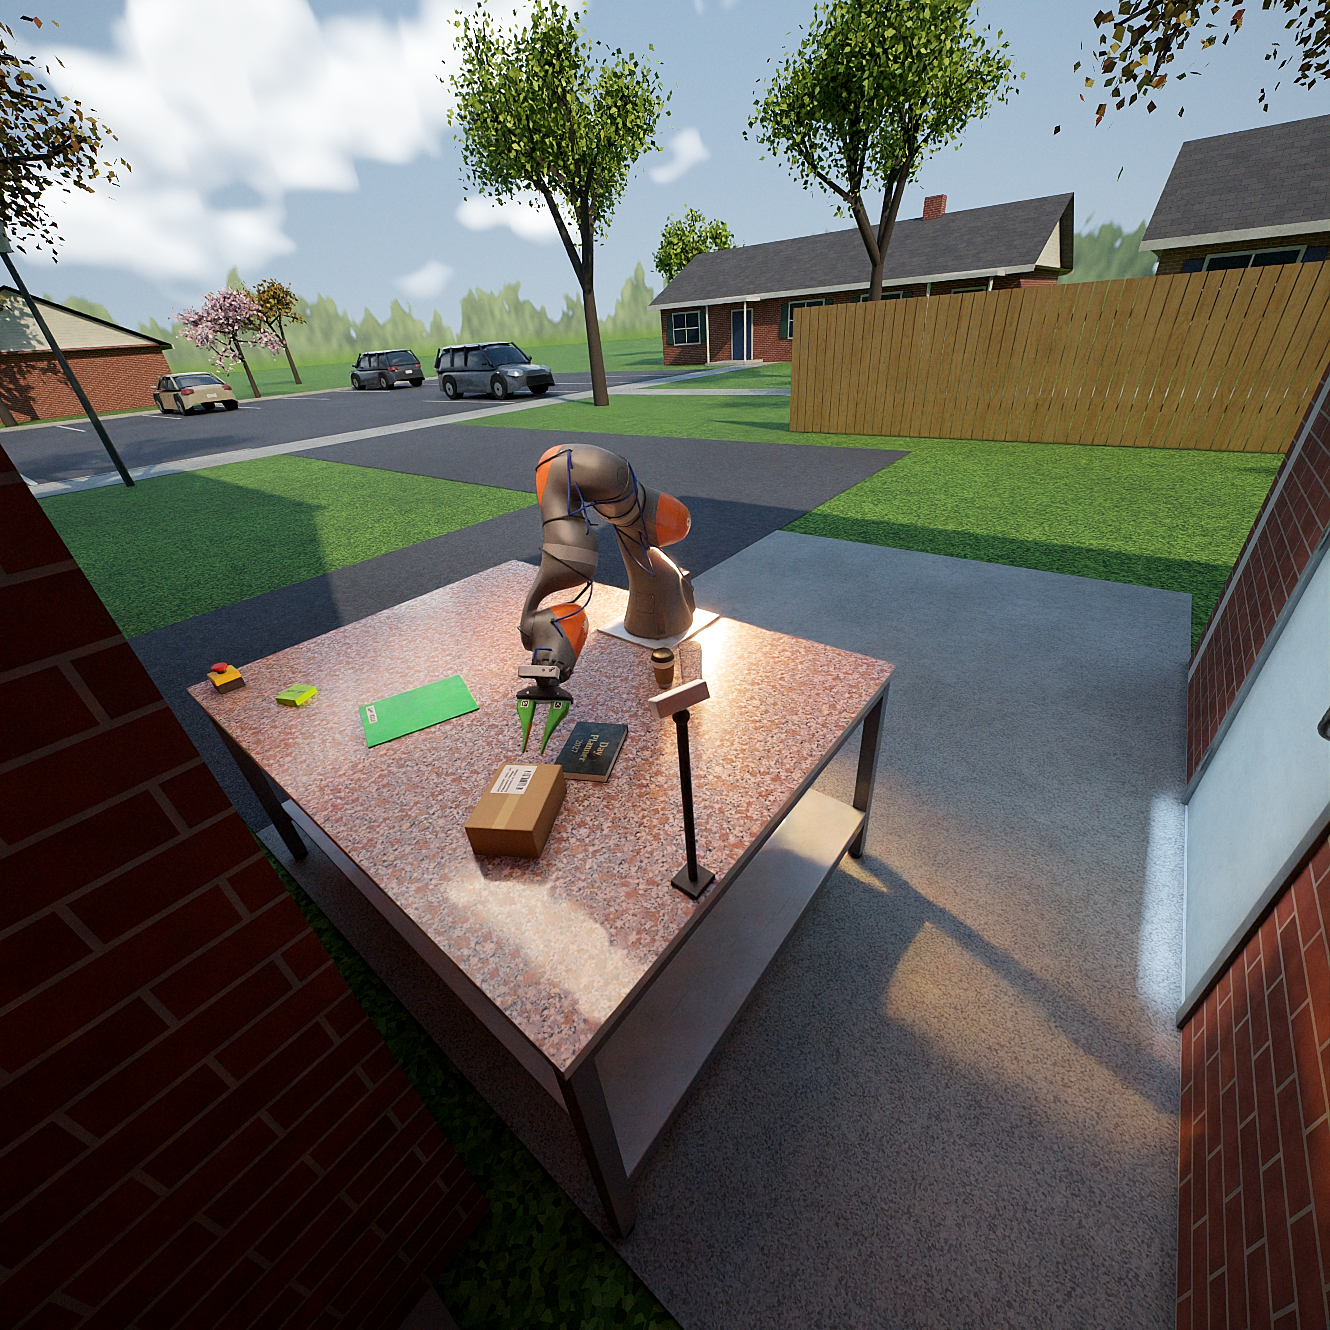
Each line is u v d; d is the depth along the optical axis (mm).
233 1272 791
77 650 499
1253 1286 886
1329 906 1023
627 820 1186
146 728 552
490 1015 1399
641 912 996
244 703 1696
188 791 594
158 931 607
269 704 1681
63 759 511
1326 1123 849
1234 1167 1042
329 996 794
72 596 488
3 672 468
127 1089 624
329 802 1296
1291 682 1536
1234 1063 1164
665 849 1113
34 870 515
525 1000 878
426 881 1086
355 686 1738
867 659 1670
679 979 1444
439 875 1096
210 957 655
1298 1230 832
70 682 501
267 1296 848
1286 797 1338
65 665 496
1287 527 2028
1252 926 1260
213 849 628
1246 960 1259
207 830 618
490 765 1370
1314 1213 813
